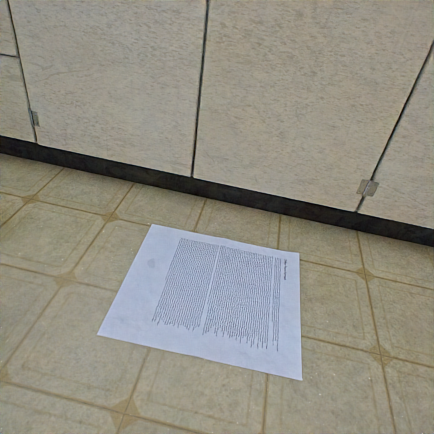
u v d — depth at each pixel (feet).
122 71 2.722
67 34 2.633
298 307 2.632
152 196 3.474
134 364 2.139
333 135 2.714
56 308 2.368
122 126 3.003
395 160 2.740
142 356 2.185
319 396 2.132
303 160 2.881
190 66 2.606
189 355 2.229
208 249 2.989
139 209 3.292
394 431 2.029
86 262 2.712
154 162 3.157
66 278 2.571
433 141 2.603
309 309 2.636
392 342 2.503
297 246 3.173
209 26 2.425
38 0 2.530
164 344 2.261
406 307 2.775
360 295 2.811
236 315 2.505
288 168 2.949
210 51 2.519
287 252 3.083
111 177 3.632
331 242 3.278
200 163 3.076
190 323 2.406
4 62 2.857
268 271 2.880
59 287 2.502
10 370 2.018
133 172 3.543
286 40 2.389
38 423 1.831
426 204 2.911
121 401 1.966
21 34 2.697
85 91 2.876
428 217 2.978
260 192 3.407
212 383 2.110
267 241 3.173
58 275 2.583
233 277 2.781
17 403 1.891
